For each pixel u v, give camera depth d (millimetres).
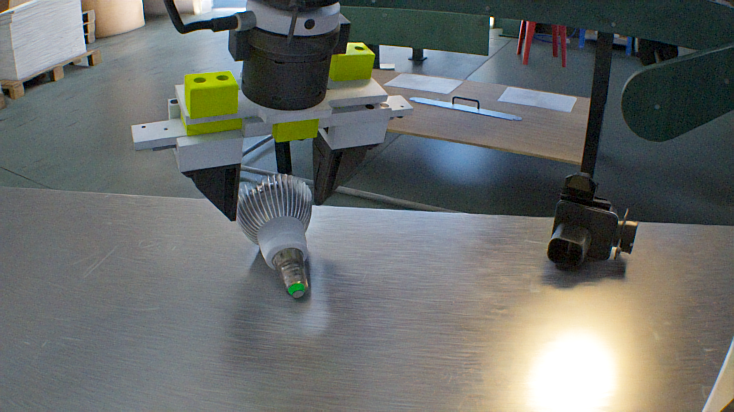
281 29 293
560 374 288
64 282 371
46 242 422
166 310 347
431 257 398
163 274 384
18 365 286
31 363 289
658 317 322
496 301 350
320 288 369
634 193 2136
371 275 381
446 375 294
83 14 5797
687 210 1992
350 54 362
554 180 2259
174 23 265
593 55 4408
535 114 2213
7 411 247
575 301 345
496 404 272
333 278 378
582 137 1984
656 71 1414
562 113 2227
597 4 1462
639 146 2589
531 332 321
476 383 287
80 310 343
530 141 1950
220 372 297
